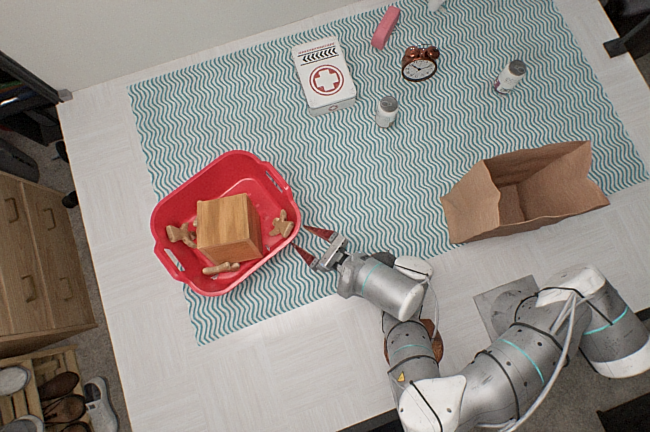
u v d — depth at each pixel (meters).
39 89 1.168
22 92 1.680
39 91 1.168
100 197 1.186
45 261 1.634
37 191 1.751
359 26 1.306
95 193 1.188
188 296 1.124
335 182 1.194
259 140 1.222
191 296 1.124
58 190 1.959
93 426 1.694
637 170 1.201
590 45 1.292
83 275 1.872
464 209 1.046
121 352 1.093
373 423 1.058
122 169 1.204
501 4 1.324
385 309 0.884
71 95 1.247
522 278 1.125
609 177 1.197
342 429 1.055
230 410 1.062
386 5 1.324
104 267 1.142
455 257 1.148
